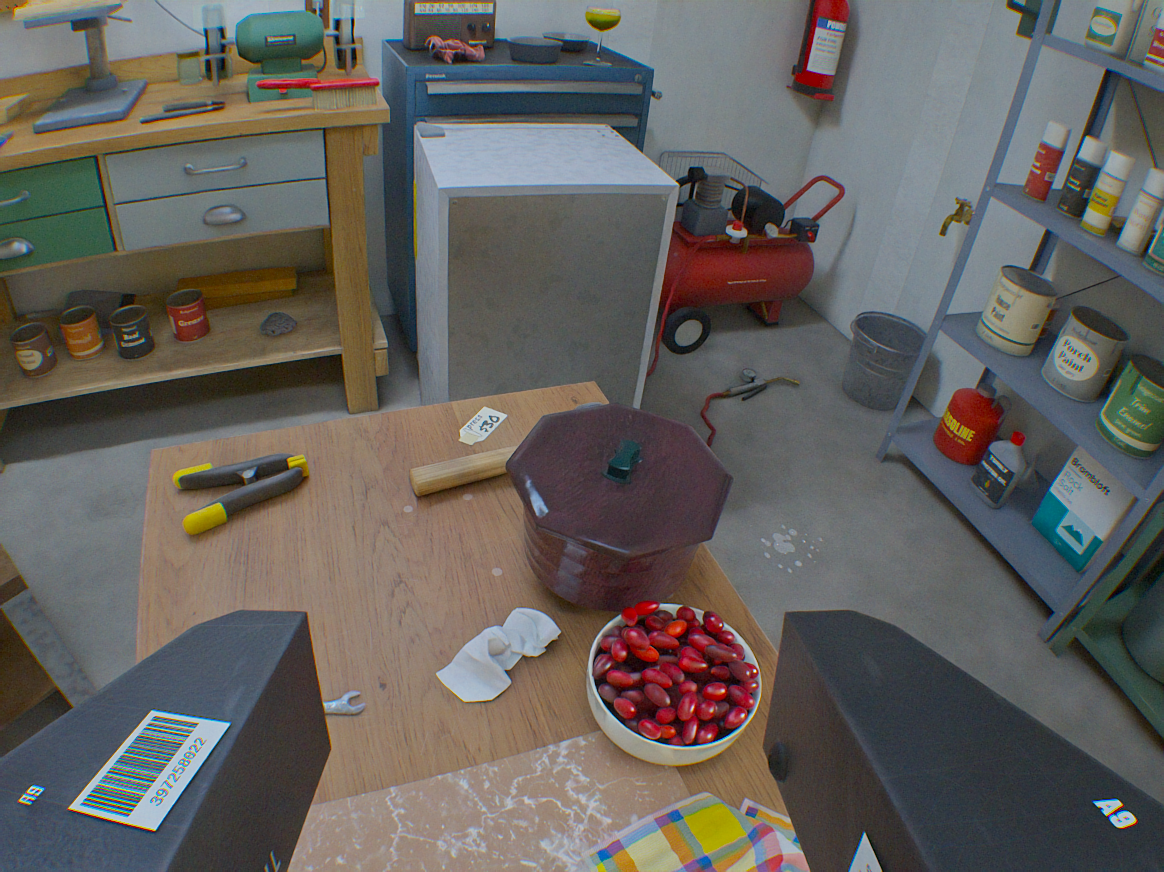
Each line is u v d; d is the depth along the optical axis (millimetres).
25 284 1904
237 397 2078
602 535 601
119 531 1612
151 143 1355
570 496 632
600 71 1791
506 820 530
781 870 470
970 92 1972
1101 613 1575
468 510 798
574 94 1809
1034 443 2023
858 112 2450
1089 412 1562
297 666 89
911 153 2264
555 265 1432
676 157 2559
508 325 1490
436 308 1439
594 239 1420
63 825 52
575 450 681
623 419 727
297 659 89
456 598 701
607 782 566
